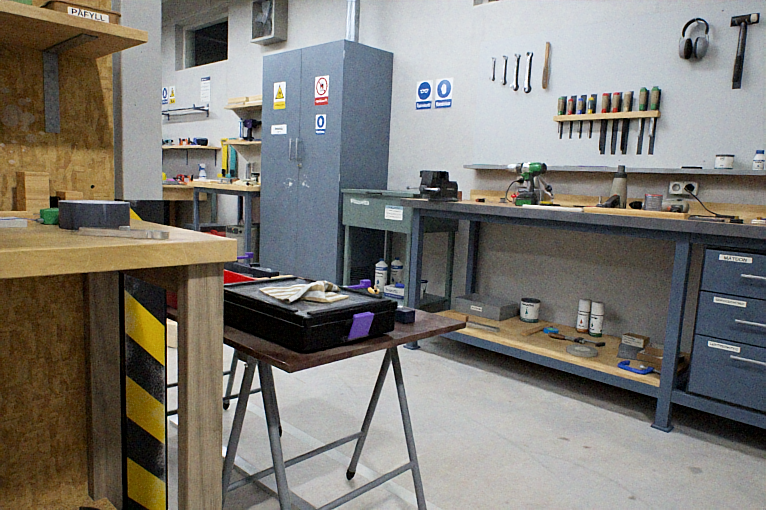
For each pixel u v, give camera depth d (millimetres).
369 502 1750
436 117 3960
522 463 2045
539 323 3349
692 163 2811
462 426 2333
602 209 2515
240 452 2025
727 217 2622
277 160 4476
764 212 2612
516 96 3475
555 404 2621
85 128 1332
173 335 3172
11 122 1225
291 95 4295
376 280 3996
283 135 4399
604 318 3207
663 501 1836
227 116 5889
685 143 2827
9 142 1227
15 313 1277
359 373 2912
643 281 3043
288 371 1133
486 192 3673
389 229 3601
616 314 3157
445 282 3871
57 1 1047
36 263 783
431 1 3925
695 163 2801
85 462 1431
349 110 3959
